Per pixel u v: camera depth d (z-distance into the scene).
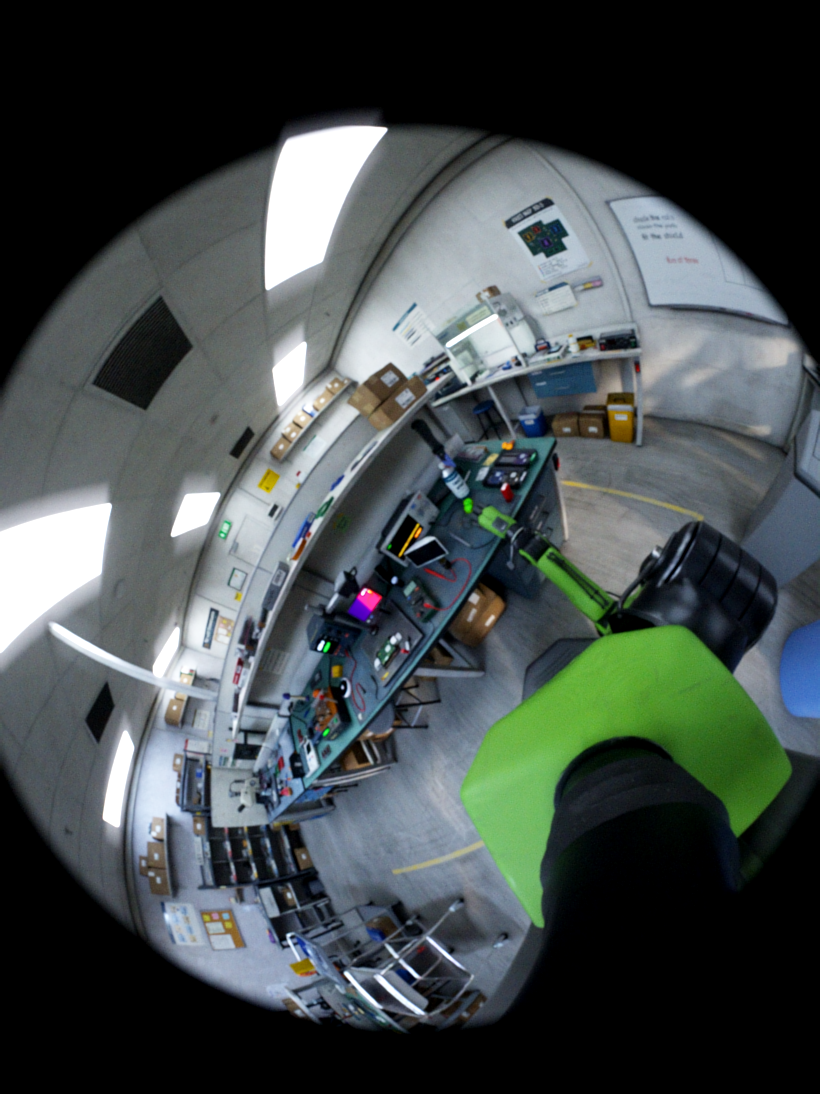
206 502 1.863
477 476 0.790
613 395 0.701
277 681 0.982
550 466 0.672
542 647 0.955
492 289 0.469
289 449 2.674
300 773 0.673
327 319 1.040
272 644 0.892
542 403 1.479
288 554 0.792
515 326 0.630
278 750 1.017
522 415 1.507
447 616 0.607
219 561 2.803
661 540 0.614
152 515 0.832
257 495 2.831
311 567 0.877
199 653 2.916
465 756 0.916
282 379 1.532
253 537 3.078
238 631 0.758
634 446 0.811
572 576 0.371
